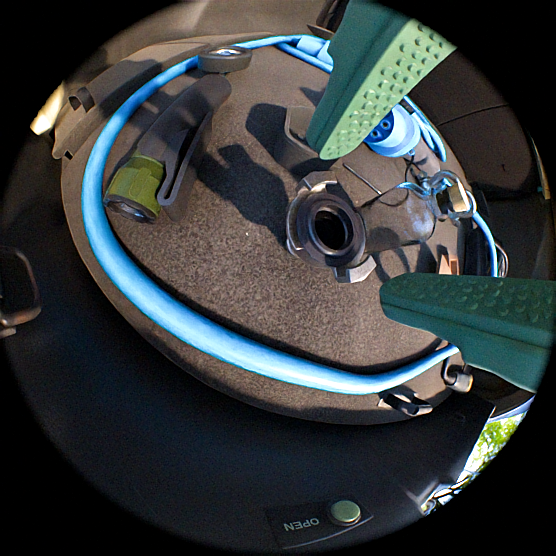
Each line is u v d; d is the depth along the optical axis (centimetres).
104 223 7.8
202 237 11.2
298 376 10.5
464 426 10.8
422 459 6.9
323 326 13.4
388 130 11.1
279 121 13.5
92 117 6.0
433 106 27.6
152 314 8.3
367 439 12.4
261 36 12.6
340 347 13.8
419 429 15.1
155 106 9.8
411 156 16.6
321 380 11.0
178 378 10.0
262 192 12.6
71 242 8.2
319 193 8.6
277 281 12.5
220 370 11.0
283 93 14.1
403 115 10.6
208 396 10.5
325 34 16.9
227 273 11.6
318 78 16.4
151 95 9.5
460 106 16.5
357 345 14.3
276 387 12.0
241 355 9.6
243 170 12.3
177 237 10.7
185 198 9.5
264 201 12.6
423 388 18.8
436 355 16.8
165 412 6.3
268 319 12.2
